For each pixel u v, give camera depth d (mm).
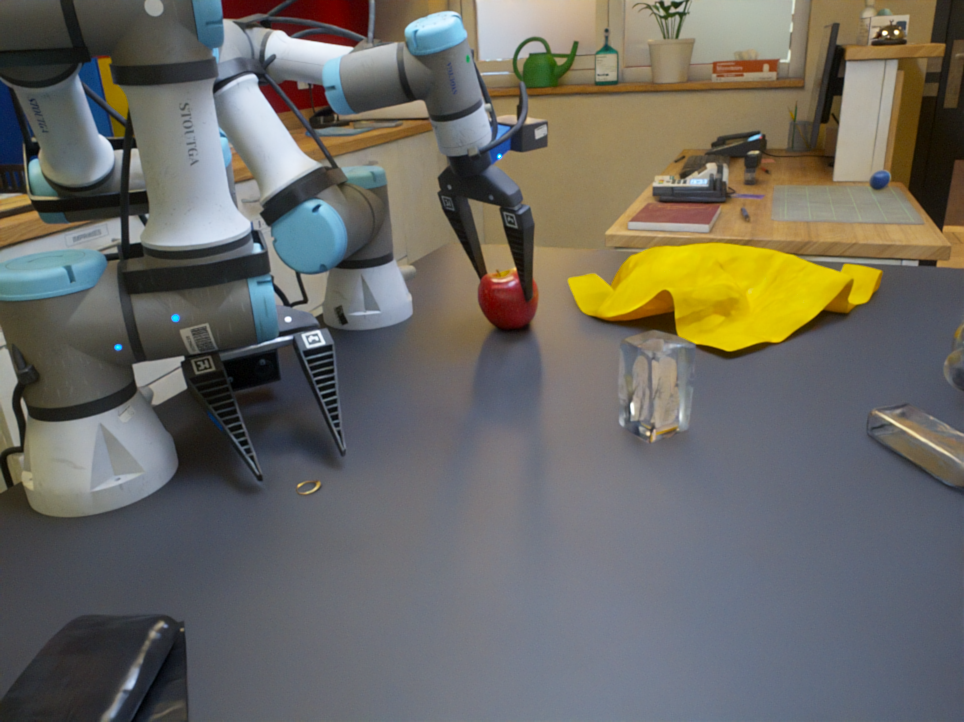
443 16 784
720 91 2692
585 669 448
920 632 460
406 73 793
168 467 680
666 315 1023
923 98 2481
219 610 514
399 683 446
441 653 467
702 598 500
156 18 535
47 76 560
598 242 3060
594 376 847
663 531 571
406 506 622
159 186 594
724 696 424
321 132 2300
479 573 537
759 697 421
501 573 536
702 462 662
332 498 639
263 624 499
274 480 672
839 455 660
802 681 430
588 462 672
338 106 829
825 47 2066
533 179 3058
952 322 943
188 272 608
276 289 786
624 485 634
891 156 1974
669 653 456
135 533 605
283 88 2543
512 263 1315
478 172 867
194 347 645
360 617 501
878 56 1886
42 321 587
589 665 451
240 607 516
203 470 695
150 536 600
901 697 415
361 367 908
